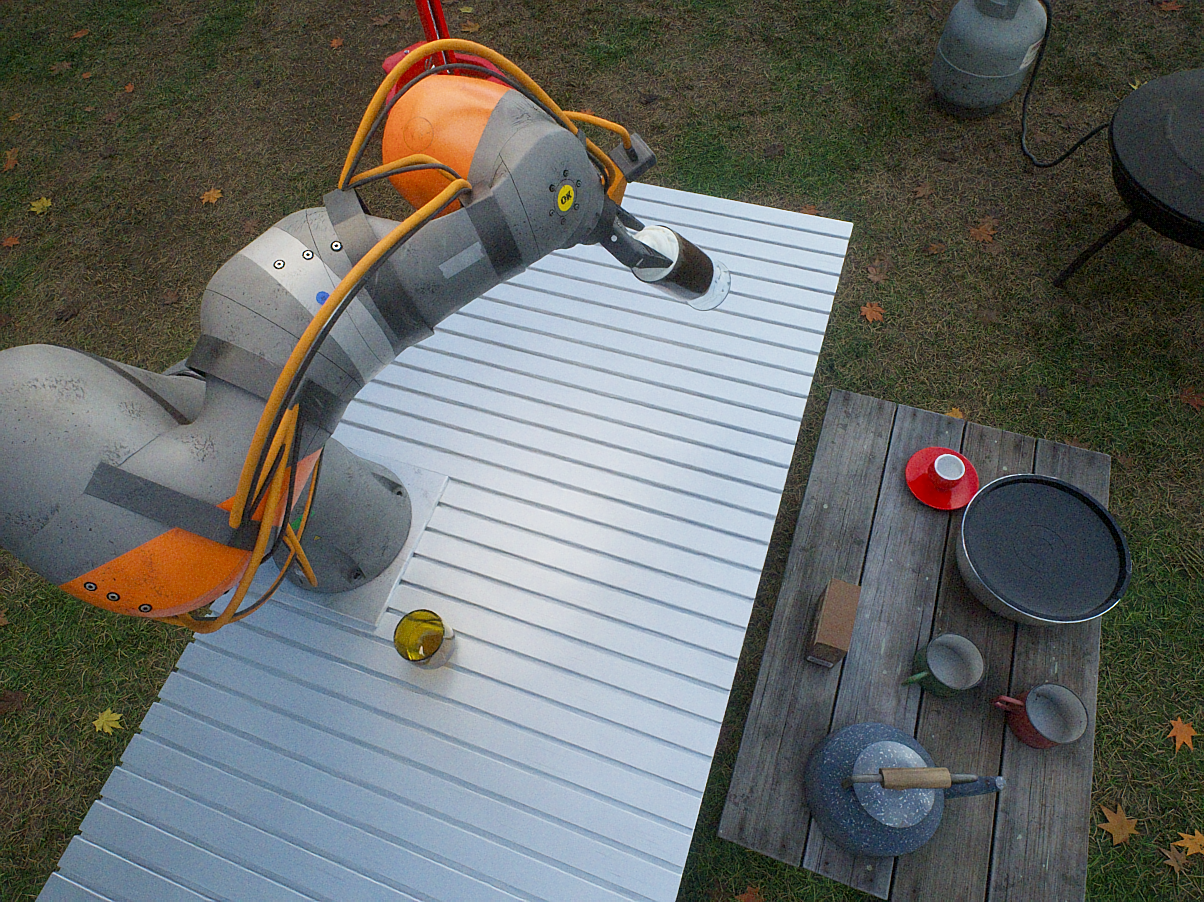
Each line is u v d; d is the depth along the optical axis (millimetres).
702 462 1267
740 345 1374
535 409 1343
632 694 1109
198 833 1055
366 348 564
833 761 1066
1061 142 2518
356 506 1113
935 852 1106
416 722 1103
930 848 1109
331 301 469
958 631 1252
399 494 1267
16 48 3266
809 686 1230
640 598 1176
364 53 3059
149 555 496
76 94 3076
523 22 3061
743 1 3018
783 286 1430
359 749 1091
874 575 1308
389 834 1036
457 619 1171
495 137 581
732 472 1254
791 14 2934
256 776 1085
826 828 1094
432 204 529
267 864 1029
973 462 1394
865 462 1412
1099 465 1372
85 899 1027
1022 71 2423
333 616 1190
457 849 1019
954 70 2463
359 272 479
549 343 1410
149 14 3311
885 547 1331
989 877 1090
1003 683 1209
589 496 1254
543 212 592
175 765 1101
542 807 1035
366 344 562
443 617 1175
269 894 1012
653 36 2949
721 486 1243
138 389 540
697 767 1044
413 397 1377
